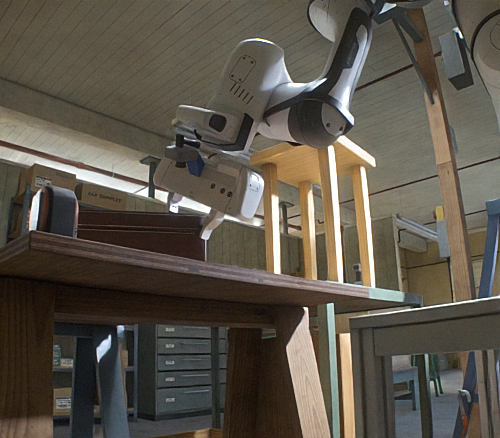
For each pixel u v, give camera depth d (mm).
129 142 5101
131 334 4532
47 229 450
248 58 666
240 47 679
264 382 935
